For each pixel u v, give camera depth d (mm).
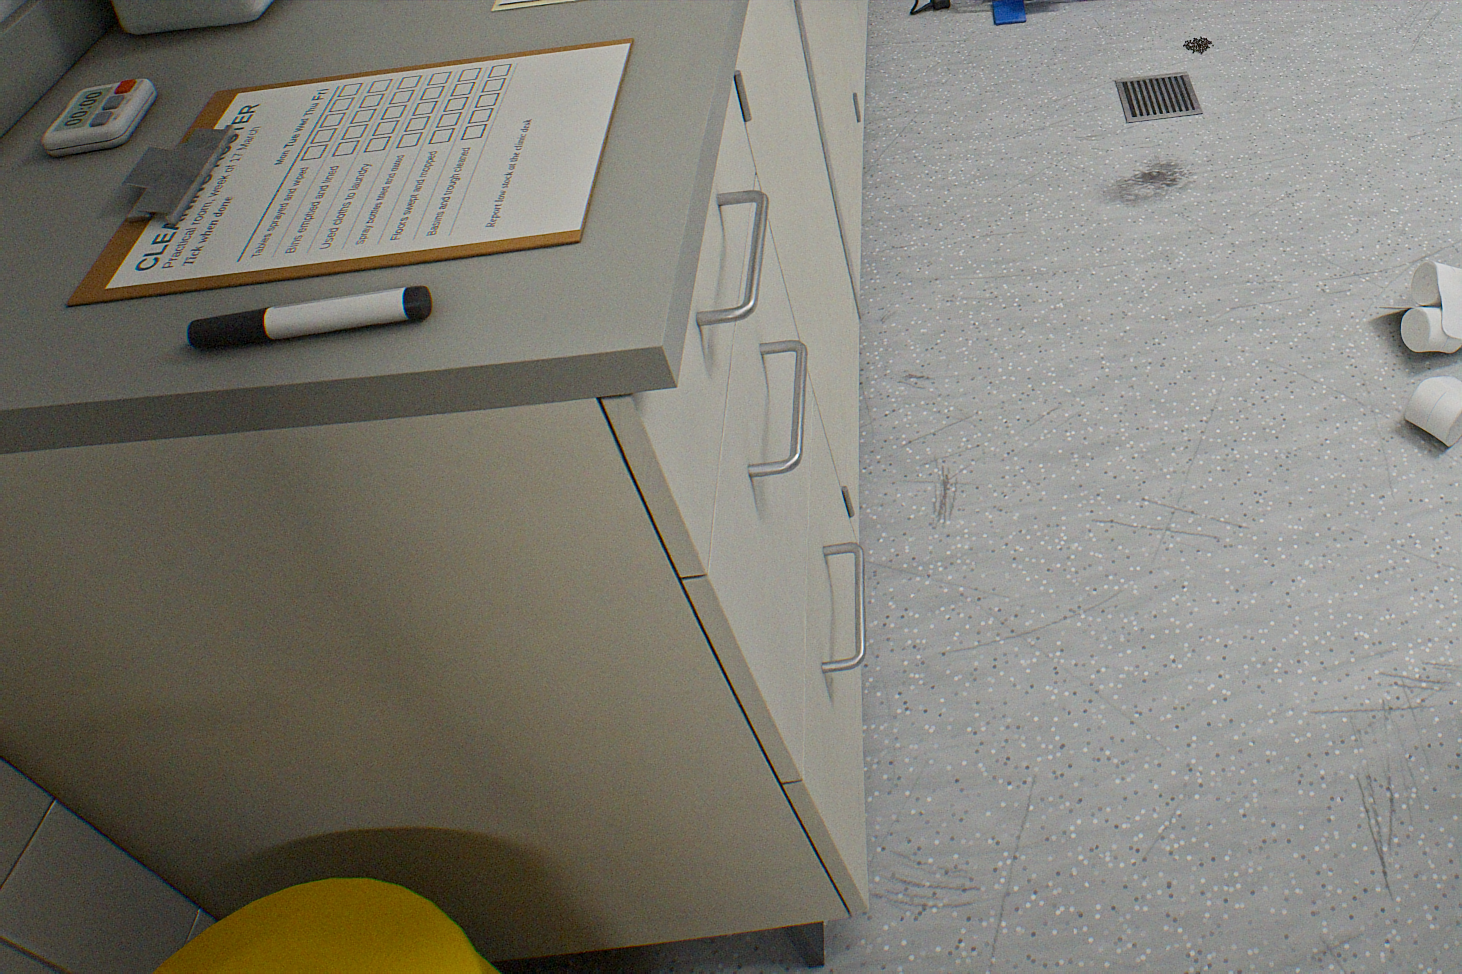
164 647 615
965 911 1091
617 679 720
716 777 807
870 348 1768
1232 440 1643
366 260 618
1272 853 1156
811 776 866
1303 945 1074
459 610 653
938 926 1076
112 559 570
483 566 638
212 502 567
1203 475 1590
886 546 1471
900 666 1328
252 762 690
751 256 811
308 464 569
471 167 695
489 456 596
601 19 857
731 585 738
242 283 595
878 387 1702
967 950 1057
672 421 667
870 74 2407
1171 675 1335
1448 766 1241
